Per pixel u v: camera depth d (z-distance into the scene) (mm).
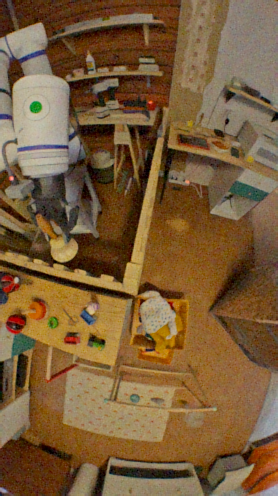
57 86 116
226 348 1072
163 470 585
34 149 161
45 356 1067
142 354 1036
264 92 469
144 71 564
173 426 843
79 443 758
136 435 815
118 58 525
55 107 137
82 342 517
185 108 846
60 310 556
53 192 232
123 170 1718
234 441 689
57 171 208
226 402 891
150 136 1223
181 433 807
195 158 1323
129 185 1593
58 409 893
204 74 532
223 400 902
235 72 432
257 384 916
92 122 814
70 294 578
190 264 1327
